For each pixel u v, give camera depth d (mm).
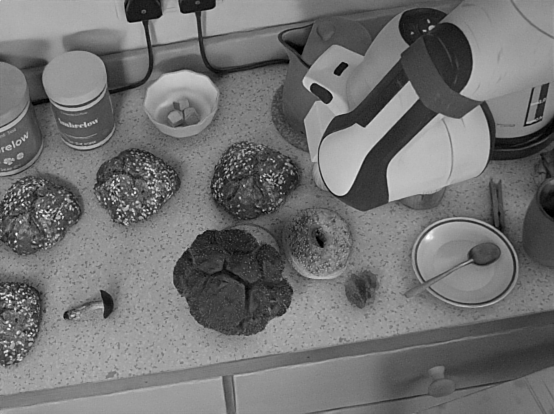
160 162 1233
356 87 1001
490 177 1183
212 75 1356
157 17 1244
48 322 1147
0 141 1233
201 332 1110
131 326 1128
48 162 1301
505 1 701
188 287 1054
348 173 888
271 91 1321
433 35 756
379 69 939
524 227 1083
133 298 1151
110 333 1127
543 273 1091
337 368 1123
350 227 1168
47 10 1259
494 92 751
